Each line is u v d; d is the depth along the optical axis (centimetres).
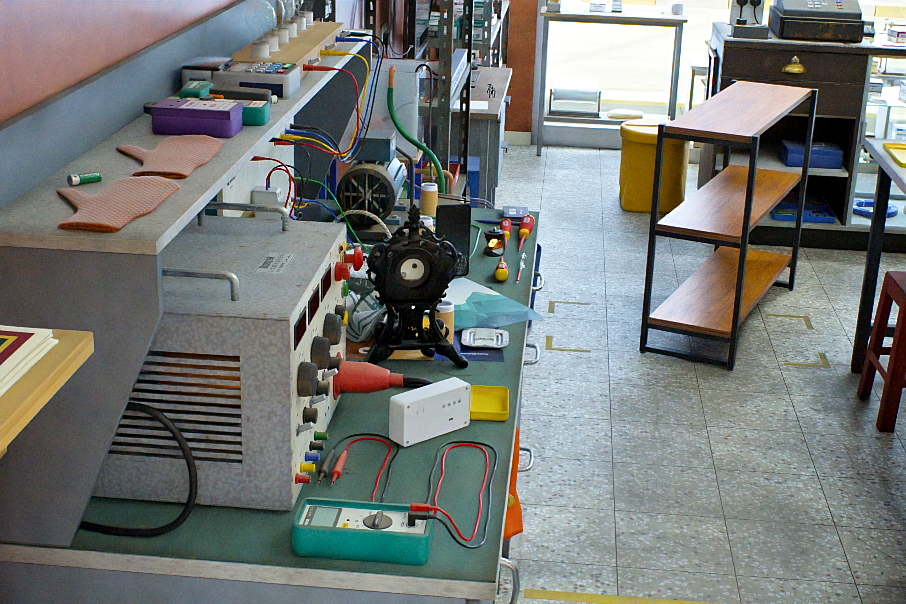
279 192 253.7
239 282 195.2
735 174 535.7
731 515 371.9
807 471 398.8
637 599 330.0
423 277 242.3
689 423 428.2
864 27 606.9
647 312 477.6
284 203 252.6
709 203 493.3
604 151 776.7
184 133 219.5
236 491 191.6
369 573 179.2
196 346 184.7
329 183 439.2
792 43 577.3
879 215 452.6
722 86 587.1
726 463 402.2
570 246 601.6
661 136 456.3
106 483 193.1
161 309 170.0
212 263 202.9
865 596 334.5
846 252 607.0
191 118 218.5
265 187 254.7
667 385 456.6
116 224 169.7
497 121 565.3
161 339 184.8
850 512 375.6
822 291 554.7
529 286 290.0
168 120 219.1
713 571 343.6
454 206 289.1
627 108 895.6
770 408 441.3
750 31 584.4
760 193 509.3
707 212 481.8
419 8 547.9
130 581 182.8
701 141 450.8
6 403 105.6
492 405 229.8
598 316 517.9
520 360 250.3
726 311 485.9
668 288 551.8
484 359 250.0
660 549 353.3
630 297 539.8
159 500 193.3
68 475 178.2
